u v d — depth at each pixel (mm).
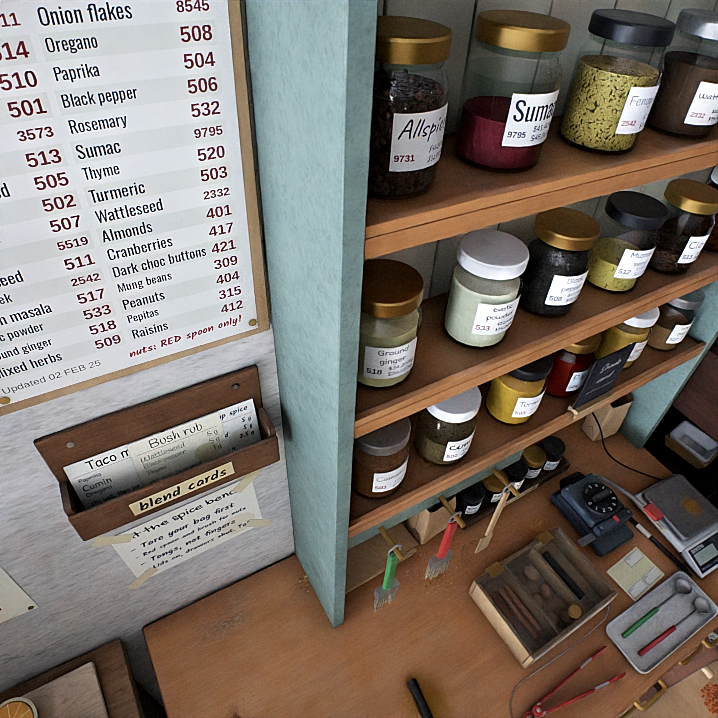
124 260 434
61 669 791
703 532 987
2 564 599
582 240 570
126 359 498
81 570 681
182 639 837
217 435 623
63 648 779
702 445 1384
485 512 1009
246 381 603
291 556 951
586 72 468
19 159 348
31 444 515
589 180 450
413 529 981
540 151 497
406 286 487
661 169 497
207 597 889
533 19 401
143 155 389
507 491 772
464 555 968
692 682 1613
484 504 1039
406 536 959
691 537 965
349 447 521
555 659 840
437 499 749
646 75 444
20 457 517
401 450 663
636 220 618
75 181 376
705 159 528
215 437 623
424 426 722
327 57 287
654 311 829
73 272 418
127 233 421
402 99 361
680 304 861
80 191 382
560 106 572
